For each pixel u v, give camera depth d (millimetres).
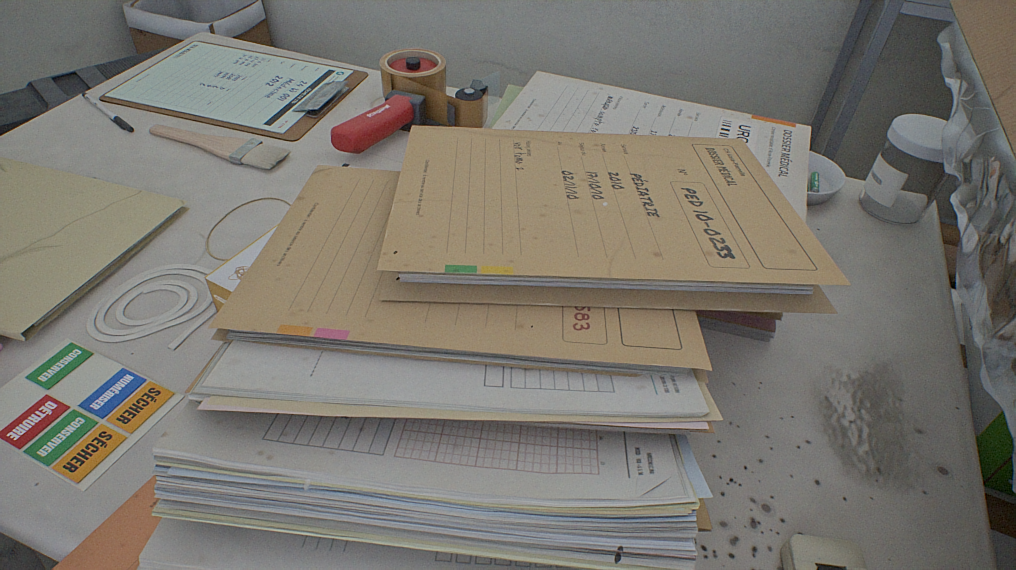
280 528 356
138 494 491
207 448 371
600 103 739
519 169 556
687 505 341
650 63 1791
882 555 494
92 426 546
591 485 361
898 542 502
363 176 589
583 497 354
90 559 453
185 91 971
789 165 659
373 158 867
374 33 2056
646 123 710
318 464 369
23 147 853
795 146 688
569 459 382
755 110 1765
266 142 886
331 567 369
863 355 644
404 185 524
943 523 515
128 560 454
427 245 455
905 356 645
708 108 741
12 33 1764
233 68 1032
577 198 520
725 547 494
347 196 558
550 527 353
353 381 394
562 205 510
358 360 413
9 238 694
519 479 368
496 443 392
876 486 537
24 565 1012
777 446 562
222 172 829
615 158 583
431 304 445
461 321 432
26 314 610
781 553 486
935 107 1596
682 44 1727
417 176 537
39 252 679
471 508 355
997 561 689
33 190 764
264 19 2115
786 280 442
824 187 853
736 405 592
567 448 391
